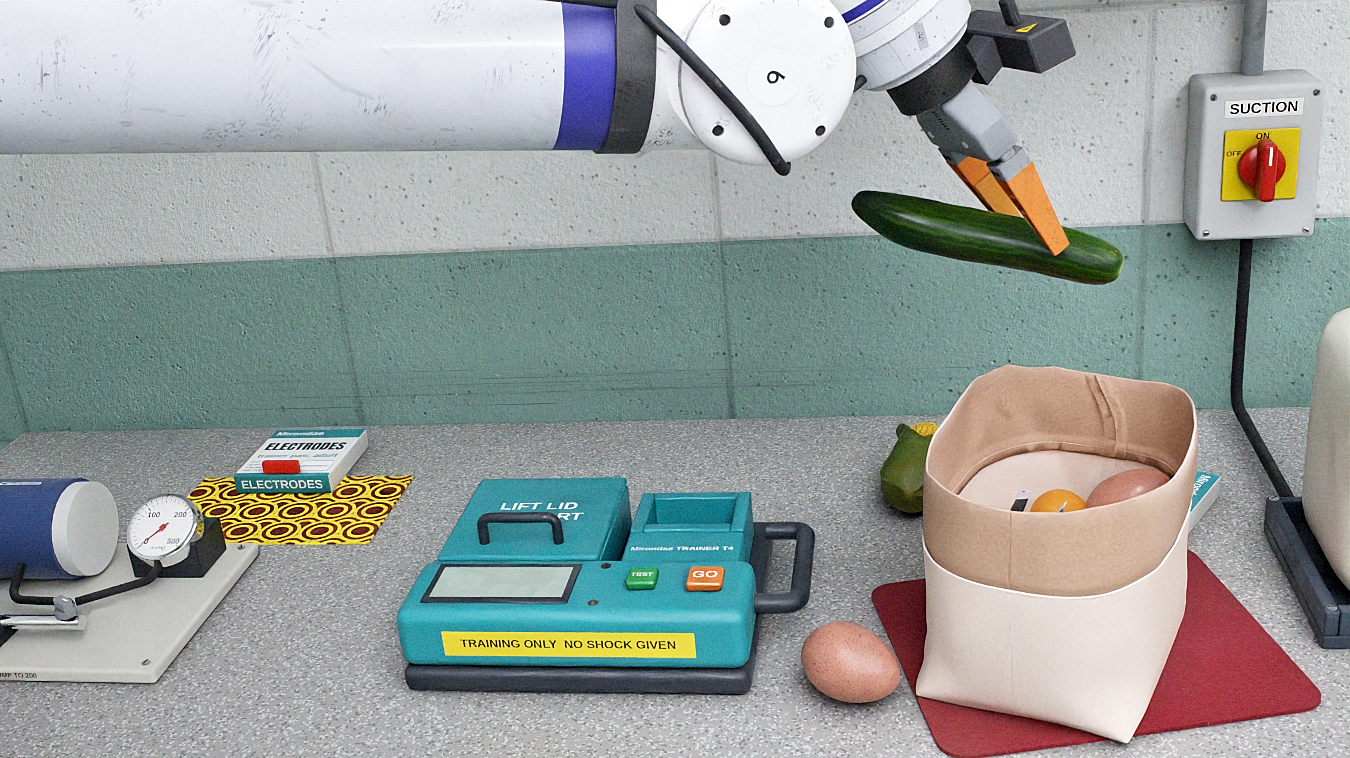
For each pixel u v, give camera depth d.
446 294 1.593
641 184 1.511
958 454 1.125
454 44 0.702
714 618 1.073
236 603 1.296
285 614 1.270
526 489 1.302
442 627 1.109
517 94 0.718
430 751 1.065
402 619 1.114
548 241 1.551
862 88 0.948
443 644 1.115
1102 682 0.982
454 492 1.471
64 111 0.671
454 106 0.715
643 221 1.526
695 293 1.549
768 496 1.401
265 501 1.486
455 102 0.713
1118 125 1.415
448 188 1.544
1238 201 1.349
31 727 1.138
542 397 1.625
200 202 1.594
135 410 1.713
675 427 1.574
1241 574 1.193
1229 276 1.457
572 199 1.528
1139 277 1.473
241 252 1.611
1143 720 1.018
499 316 1.594
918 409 1.564
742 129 0.743
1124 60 1.390
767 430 1.545
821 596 1.221
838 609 1.199
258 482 1.497
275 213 1.586
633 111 0.737
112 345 1.682
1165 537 0.973
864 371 1.556
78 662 1.198
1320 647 1.086
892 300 1.520
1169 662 1.080
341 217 1.575
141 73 0.670
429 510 1.437
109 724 1.133
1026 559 0.951
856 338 1.543
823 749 1.027
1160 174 1.427
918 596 1.200
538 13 0.714
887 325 1.532
